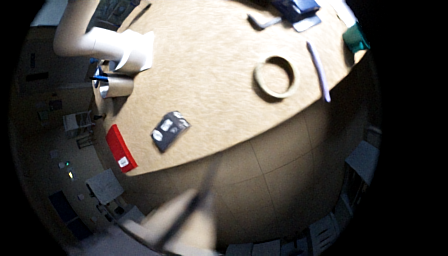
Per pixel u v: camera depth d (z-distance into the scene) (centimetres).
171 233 6.6
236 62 21.5
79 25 8.5
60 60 73.1
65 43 8.2
